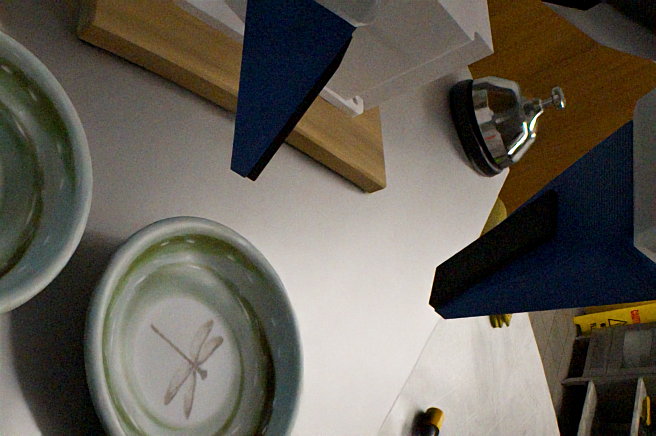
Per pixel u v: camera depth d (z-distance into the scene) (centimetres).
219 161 22.4
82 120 18.9
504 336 61.7
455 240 35.2
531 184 131.6
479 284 9.3
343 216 27.2
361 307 27.4
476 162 38.3
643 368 301.0
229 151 22.8
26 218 16.3
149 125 20.5
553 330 334.6
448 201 35.2
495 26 112.8
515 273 8.3
